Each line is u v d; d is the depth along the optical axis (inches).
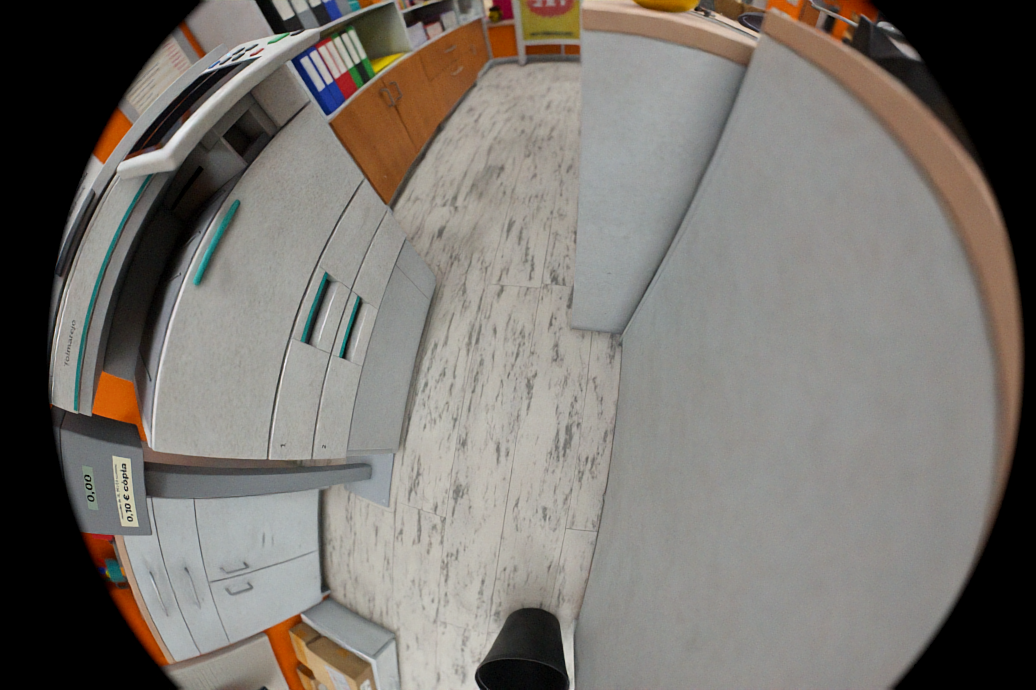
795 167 4.19
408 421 35.19
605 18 4.66
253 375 12.02
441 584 28.75
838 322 3.59
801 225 4.55
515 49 60.29
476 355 36.72
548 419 33.75
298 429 16.16
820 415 3.95
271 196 10.62
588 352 35.46
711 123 7.95
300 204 13.29
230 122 5.16
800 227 4.61
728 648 3.53
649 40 5.16
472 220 43.10
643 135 9.85
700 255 11.60
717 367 9.51
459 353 37.02
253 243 10.45
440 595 28.24
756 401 6.67
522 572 28.76
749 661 2.54
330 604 26.22
